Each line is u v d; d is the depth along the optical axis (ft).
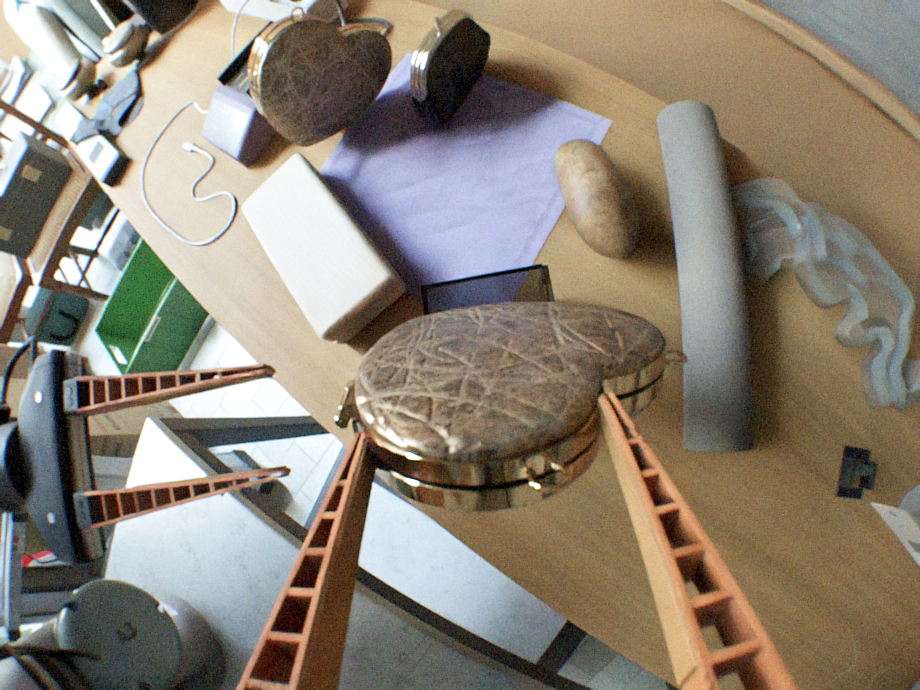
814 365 0.913
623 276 1.041
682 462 0.959
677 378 0.987
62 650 0.448
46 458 0.511
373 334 1.145
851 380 0.883
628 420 0.369
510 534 1.016
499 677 0.928
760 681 0.169
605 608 0.945
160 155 1.442
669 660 0.888
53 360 0.547
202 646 1.017
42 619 1.840
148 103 1.535
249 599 1.080
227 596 1.096
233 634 1.078
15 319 3.455
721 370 0.818
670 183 0.955
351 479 0.377
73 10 2.624
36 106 3.781
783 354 0.936
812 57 0.651
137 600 0.687
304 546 0.314
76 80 1.521
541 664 2.532
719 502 0.926
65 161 3.060
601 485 0.991
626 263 1.044
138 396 0.549
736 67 0.855
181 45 1.563
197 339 4.216
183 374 0.561
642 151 1.069
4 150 6.393
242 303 1.243
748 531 0.899
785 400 0.921
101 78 1.713
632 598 0.936
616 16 0.972
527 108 1.144
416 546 2.478
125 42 1.427
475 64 1.086
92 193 3.263
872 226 0.905
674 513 0.276
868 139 0.701
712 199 0.857
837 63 0.588
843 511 0.842
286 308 1.208
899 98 0.539
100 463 2.491
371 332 1.147
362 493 0.385
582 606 0.957
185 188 1.373
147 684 0.547
